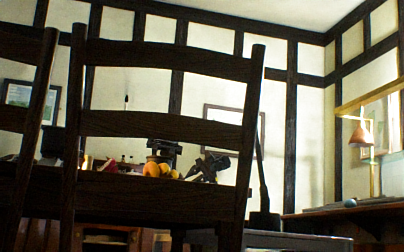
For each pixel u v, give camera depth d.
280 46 4.855
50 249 3.420
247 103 0.967
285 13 4.667
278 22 4.858
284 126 4.670
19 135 4.022
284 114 4.698
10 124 0.939
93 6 4.426
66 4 4.377
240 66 0.976
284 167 4.567
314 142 4.715
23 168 0.935
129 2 4.525
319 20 4.754
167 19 4.601
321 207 3.255
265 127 4.616
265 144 4.577
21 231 3.397
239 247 0.932
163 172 1.539
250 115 0.960
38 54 0.970
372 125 3.782
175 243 1.964
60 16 4.338
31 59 0.963
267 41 4.829
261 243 1.617
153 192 0.916
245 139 0.955
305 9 4.563
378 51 4.020
